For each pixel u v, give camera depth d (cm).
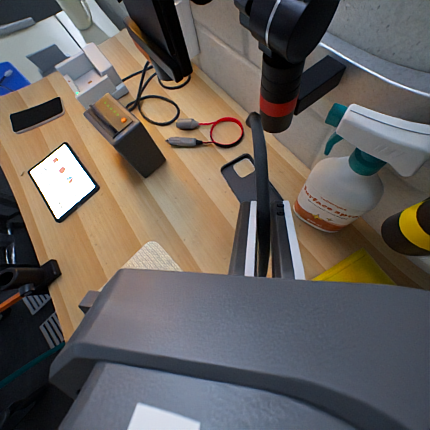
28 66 95.2
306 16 14.7
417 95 21.6
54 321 118.9
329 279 39.2
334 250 41.4
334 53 25.0
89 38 96.6
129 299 6.0
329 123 22.9
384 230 20.3
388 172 31.4
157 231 48.4
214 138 54.2
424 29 21.3
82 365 5.4
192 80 61.9
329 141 25.2
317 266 41.0
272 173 48.7
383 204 35.6
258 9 16.2
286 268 7.5
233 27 39.5
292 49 16.2
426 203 16.5
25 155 62.6
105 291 6.4
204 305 5.6
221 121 55.3
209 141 52.7
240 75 47.7
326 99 32.3
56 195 55.1
